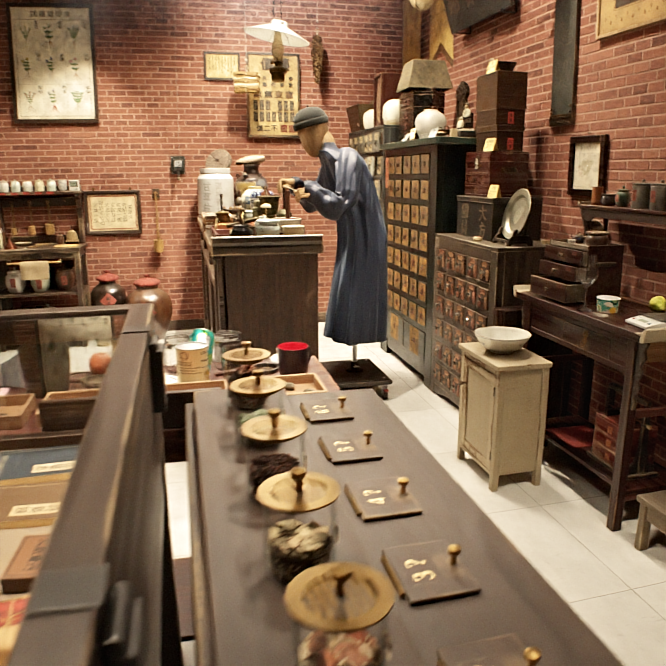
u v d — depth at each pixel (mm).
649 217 2543
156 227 5441
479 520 897
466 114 3824
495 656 625
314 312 3413
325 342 5286
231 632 628
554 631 670
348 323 3802
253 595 686
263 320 3353
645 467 2526
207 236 3675
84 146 5149
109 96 5111
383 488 975
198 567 786
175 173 5372
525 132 3721
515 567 786
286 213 3472
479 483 2861
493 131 3452
